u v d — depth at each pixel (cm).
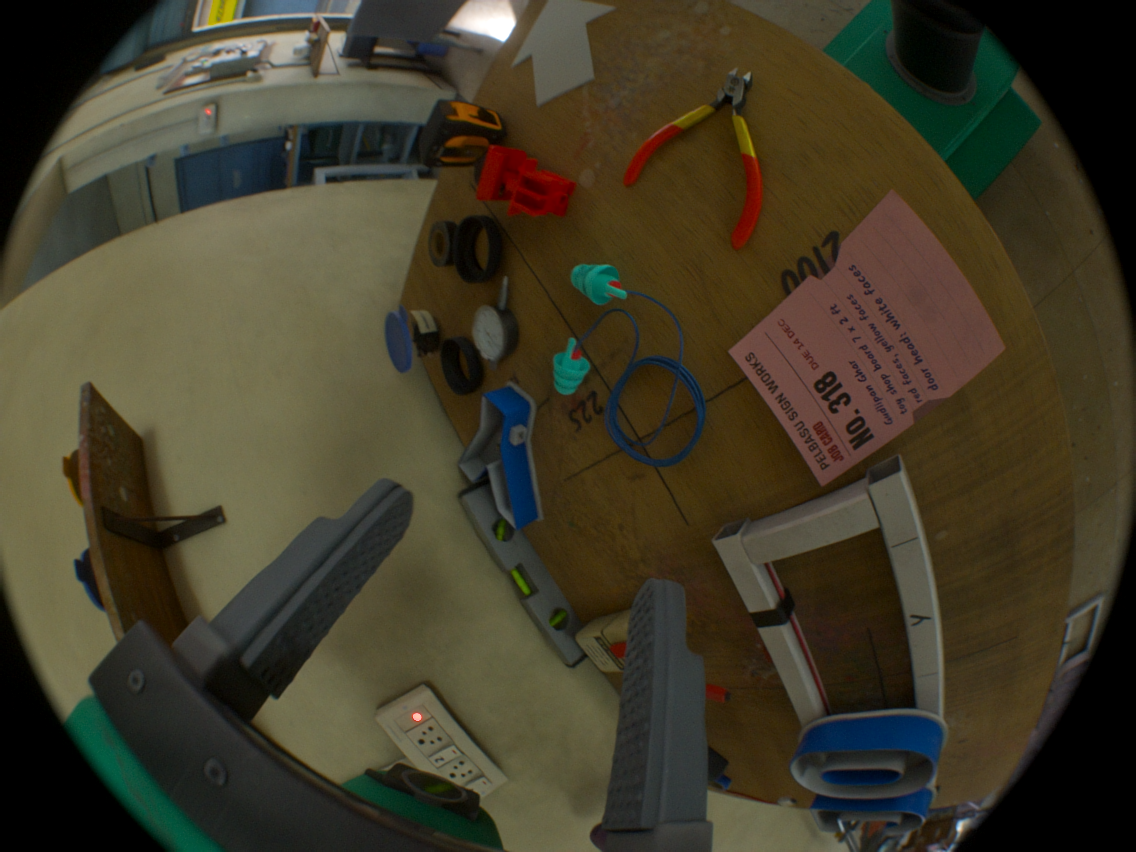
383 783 6.2
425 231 44.1
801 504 20.0
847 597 18.3
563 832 30.6
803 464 19.5
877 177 10.5
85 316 20.9
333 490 42.7
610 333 27.9
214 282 41.5
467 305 41.6
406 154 165.4
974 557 10.4
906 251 11.0
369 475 46.4
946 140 20.5
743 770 30.4
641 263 23.7
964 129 15.9
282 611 5.2
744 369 20.1
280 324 47.1
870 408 15.2
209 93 50.8
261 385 42.0
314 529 7.4
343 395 49.0
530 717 40.7
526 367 37.0
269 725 22.7
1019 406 7.4
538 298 32.5
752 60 11.6
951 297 9.7
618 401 29.6
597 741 42.5
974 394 9.9
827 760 15.3
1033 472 6.8
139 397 28.1
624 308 26.2
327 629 6.7
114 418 19.5
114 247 26.3
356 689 32.0
